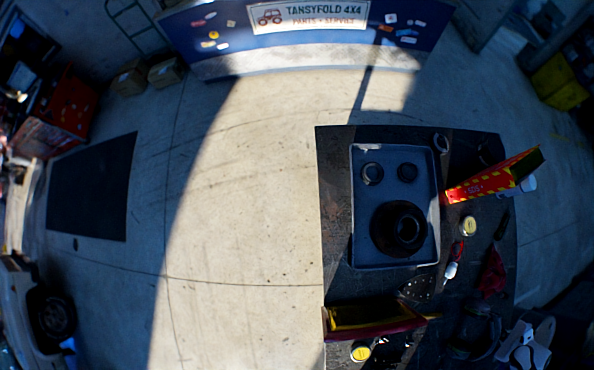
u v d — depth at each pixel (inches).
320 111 65.35
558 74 41.17
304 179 61.53
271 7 40.10
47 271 61.20
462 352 17.02
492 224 23.76
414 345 21.55
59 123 48.23
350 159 25.23
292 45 55.08
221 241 59.61
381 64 62.62
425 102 64.27
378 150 26.68
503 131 60.56
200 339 53.86
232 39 49.99
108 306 56.71
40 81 33.57
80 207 65.78
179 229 61.02
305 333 53.19
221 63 59.62
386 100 65.00
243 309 55.49
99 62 60.16
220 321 54.97
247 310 55.38
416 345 21.52
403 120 63.32
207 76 64.91
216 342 53.55
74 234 63.66
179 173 64.54
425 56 54.99
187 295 56.93
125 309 56.40
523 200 54.77
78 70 56.94
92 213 64.55
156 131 68.71
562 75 38.45
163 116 69.78
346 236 25.14
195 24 41.30
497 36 72.63
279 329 53.82
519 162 13.73
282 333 53.52
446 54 68.75
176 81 71.48
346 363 21.84
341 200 25.98
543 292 45.27
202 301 56.40
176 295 57.04
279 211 60.27
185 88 71.55
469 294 22.19
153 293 57.39
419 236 21.05
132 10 42.74
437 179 25.66
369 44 53.73
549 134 58.58
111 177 66.70
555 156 56.17
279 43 53.95
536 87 62.30
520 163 13.58
